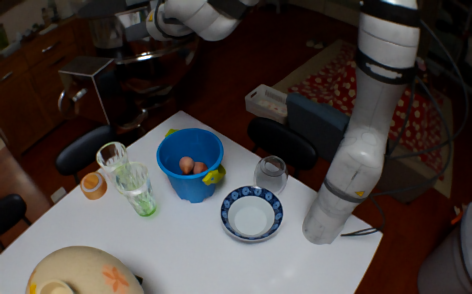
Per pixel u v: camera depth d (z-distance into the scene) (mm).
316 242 589
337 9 3604
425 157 1599
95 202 687
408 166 1077
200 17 303
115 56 1088
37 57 1447
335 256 570
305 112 1396
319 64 2563
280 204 608
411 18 211
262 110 1917
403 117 1803
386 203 1426
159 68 1178
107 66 1000
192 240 618
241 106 2077
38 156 1752
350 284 513
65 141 1859
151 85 1269
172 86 1792
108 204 685
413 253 1161
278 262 573
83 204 681
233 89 2239
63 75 1014
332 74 2392
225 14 308
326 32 3282
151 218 659
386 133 389
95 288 326
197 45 1281
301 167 875
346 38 3190
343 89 2063
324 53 2755
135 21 974
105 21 950
